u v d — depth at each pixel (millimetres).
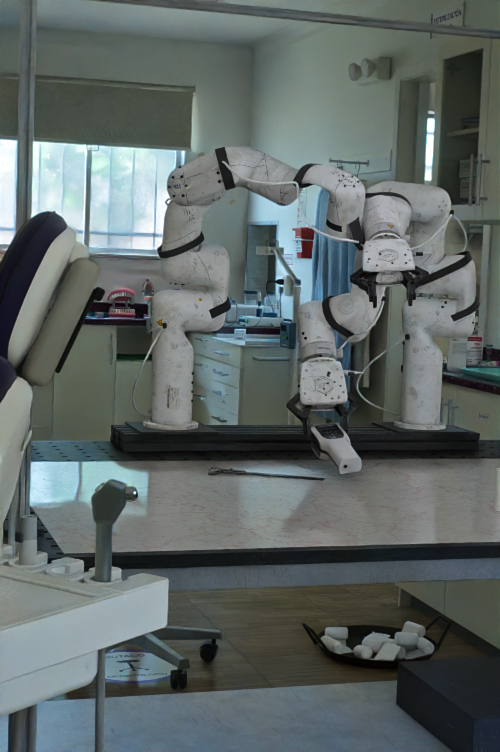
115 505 1259
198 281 3011
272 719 3022
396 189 3068
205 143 7830
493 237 4963
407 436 3159
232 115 7862
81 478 2592
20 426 1544
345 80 6433
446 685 2985
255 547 2040
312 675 4093
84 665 1215
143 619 1254
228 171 2785
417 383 3194
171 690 3901
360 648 4200
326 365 2860
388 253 2642
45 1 6637
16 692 1143
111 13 6901
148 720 2984
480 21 5083
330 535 2151
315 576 2058
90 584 1261
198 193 2839
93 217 7764
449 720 2880
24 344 1605
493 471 2884
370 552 2068
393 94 5874
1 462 1514
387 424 3265
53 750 2784
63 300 1600
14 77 7432
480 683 3009
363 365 5955
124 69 7650
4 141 7551
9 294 1568
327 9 6532
